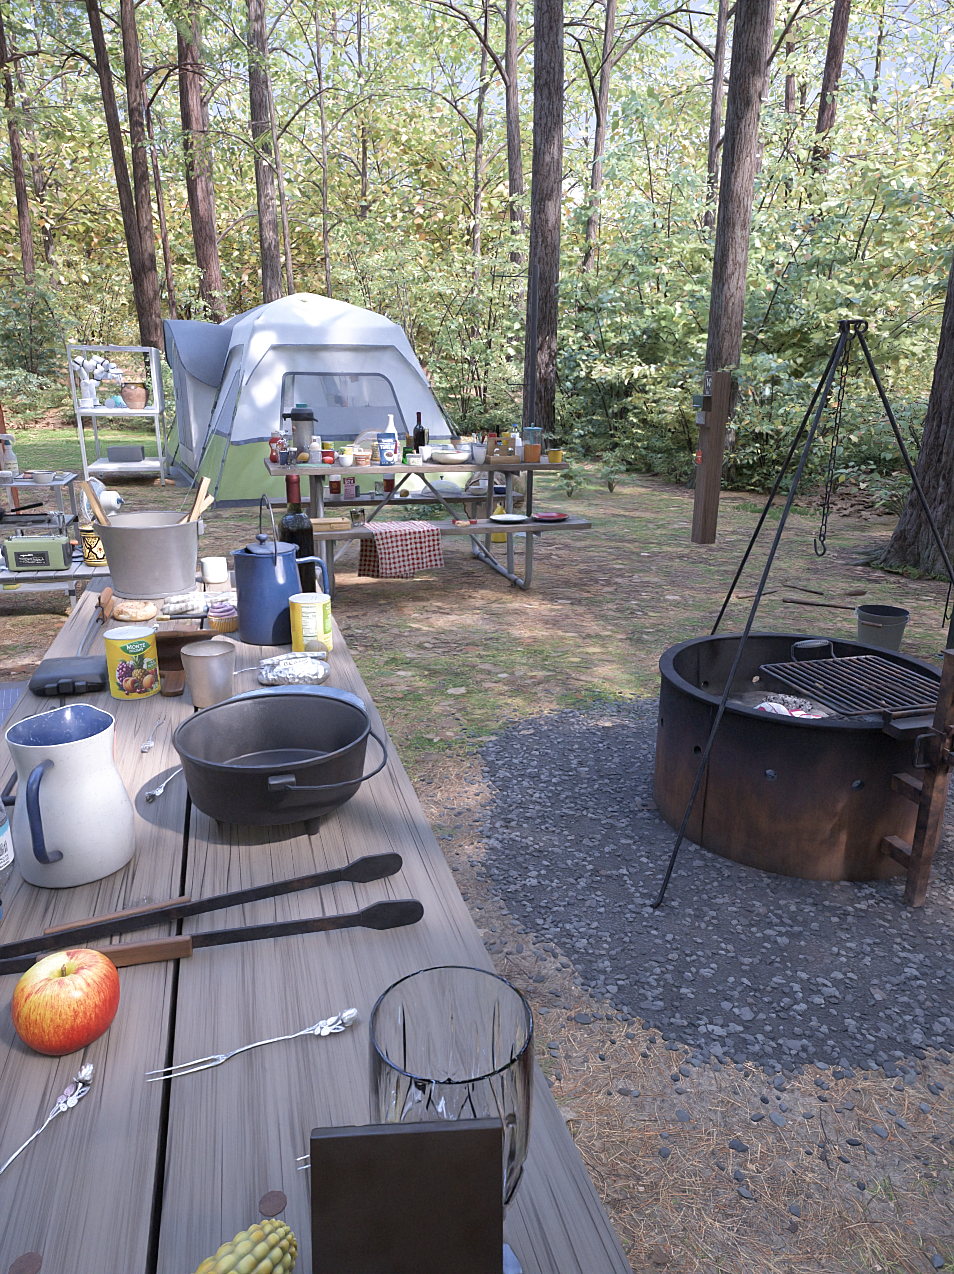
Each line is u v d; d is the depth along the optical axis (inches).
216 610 68.65
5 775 44.66
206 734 41.44
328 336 362.67
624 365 477.68
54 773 33.82
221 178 1677.71
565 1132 23.97
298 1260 20.58
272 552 64.42
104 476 428.80
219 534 280.73
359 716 41.54
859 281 481.10
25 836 34.37
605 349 539.77
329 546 193.08
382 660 159.10
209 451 385.66
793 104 1808.16
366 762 46.26
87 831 34.60
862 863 90.50
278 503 230.34
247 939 31.29
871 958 79.26
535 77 511.27
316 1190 15.75
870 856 90.37
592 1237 21.15
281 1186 22.38
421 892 34.77
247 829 39.46
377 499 238.18
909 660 105.81
